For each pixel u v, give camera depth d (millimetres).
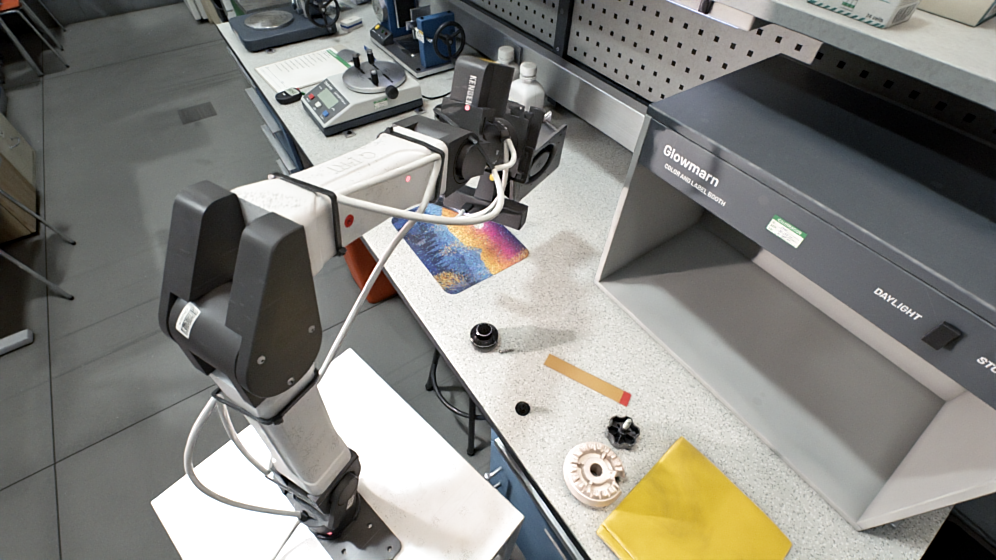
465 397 1647
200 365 306
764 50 771
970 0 438
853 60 671
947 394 686
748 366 729
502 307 812
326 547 532
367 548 533
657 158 592
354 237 340
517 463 657
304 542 543
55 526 1331
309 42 1549
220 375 317
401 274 858
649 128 581
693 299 819
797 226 472
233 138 2722
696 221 943
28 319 1823
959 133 542
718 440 659
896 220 430
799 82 619
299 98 1278
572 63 1219
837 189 459
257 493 578
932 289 392
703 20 837
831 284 469
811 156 498
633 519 568
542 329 783
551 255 900
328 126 1135
